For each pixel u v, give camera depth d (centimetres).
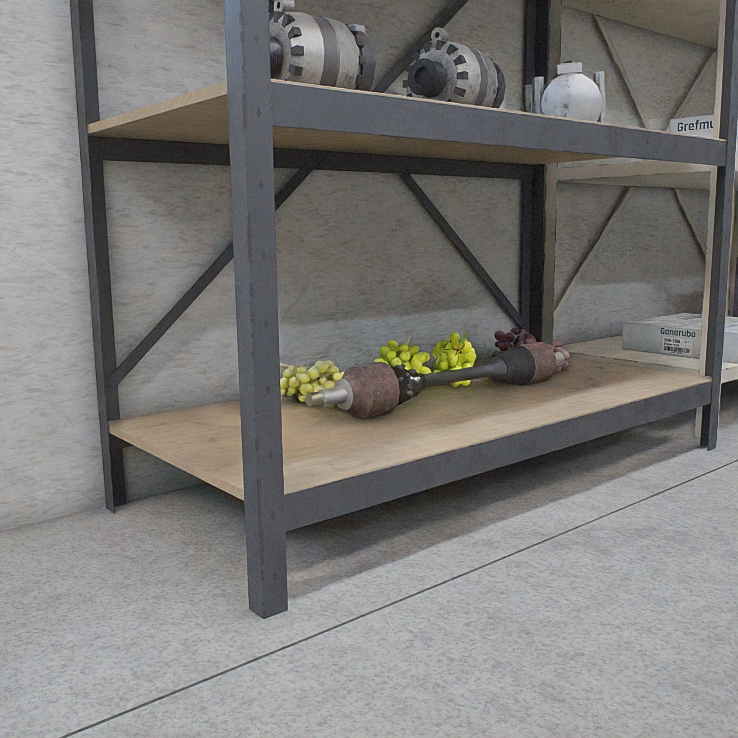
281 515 92.5
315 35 106.7
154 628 90.9
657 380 156.7
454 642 87.1
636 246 223.7
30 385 121.3
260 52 82.8
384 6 155.5
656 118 222.0
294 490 93.7
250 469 90.8
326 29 108.5
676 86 226.6
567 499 132.4
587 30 197.2
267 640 88.0
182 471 140.2
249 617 93.3
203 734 71.5
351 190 156.2
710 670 80.7
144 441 115.8
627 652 84.4
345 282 158.3
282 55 107.7
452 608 94.9
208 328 139.9
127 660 84.1
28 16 114.2
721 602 95.3
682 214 237.5
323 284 154.8
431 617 92.8
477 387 152.0
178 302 133.7
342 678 80.3
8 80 113.7
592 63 200.2
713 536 115.6
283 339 150.4
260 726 72.6
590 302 212.8
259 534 91.1
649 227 226.7
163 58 128.1
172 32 128.5
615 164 177.5
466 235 178.7
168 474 138.5
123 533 119.7
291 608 95.4
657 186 220.7
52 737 71.1
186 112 98.4
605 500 131.6
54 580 103.6
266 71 83.6
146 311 132.0
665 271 235.4
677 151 138.0
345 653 85.1
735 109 148.9
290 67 106.6
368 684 79.2
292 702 76.3
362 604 96.2
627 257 221.5
